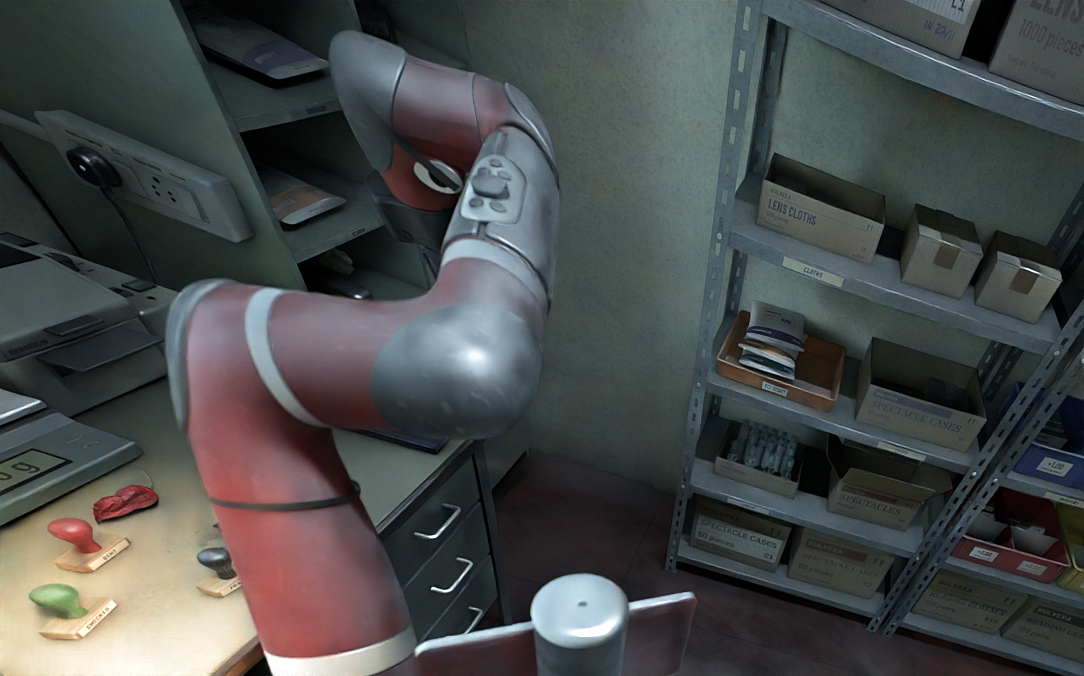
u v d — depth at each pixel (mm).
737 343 1810
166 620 894
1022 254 1466
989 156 1590
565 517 2291
